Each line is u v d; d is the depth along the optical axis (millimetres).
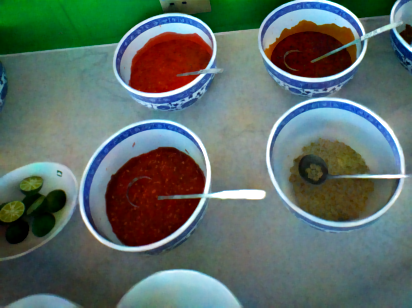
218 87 753
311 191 589
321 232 571
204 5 771
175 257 571
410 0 732
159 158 637
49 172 641
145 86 720
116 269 569
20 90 801
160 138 633
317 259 550
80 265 578
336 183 591
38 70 830
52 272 576
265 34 722
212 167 652
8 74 832
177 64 745
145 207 589
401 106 686
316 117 624
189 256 570
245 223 590
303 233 573
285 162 614
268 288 534
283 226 582
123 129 601
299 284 533
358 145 619
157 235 562
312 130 635
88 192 559
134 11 789
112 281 560
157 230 566
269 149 555
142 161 637
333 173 602
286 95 725
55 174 639
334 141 630
